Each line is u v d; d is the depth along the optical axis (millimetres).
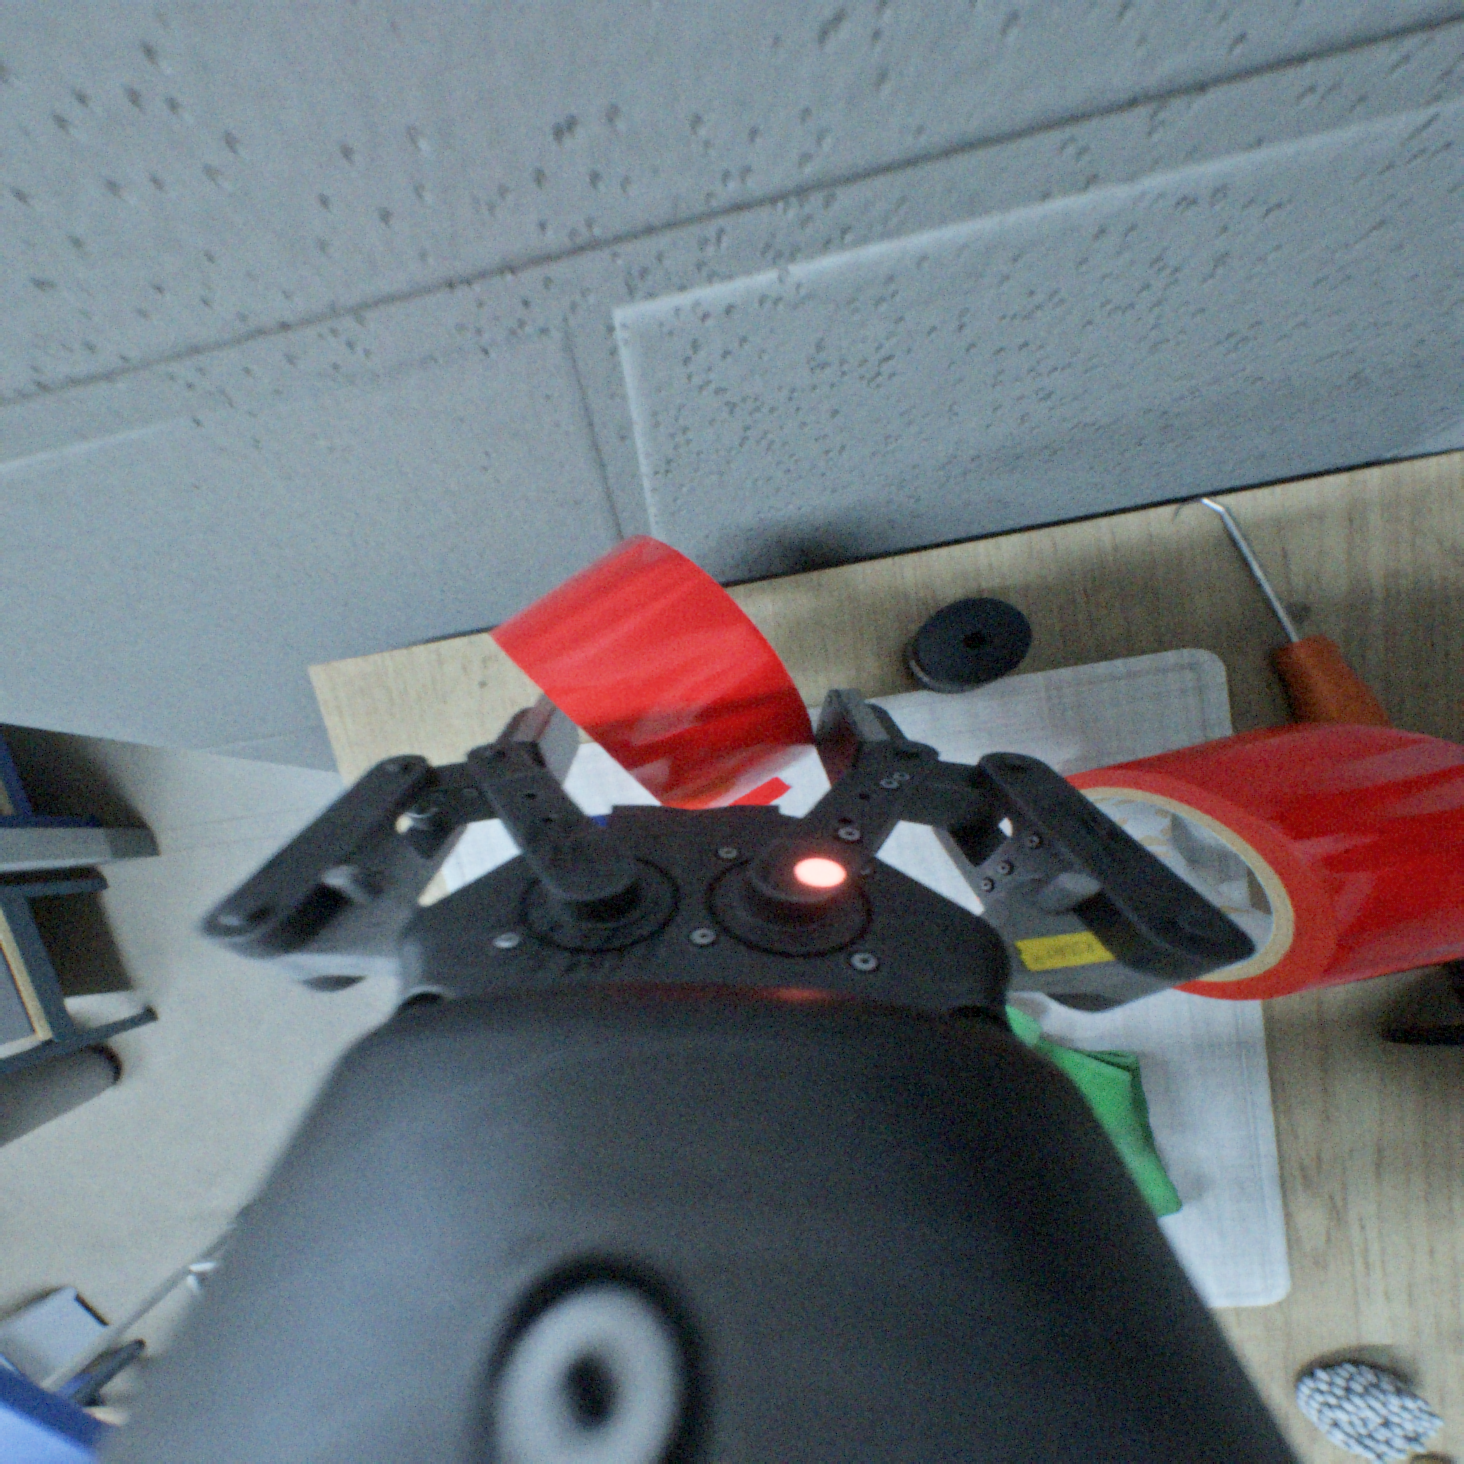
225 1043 1285
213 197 84
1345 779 109
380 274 98
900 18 75
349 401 123
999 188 99
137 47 69
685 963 58
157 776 1201
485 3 69
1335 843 103
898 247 106
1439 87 93
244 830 1200
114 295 96
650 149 86
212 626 217
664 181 90
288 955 68
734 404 139
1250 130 95
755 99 81
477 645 211
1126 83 86
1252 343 143
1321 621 183
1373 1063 203
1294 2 79
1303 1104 207
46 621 197
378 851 83
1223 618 186
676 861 72
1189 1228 215
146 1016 1266
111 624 205
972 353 134
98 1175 1377
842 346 126
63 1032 1106
